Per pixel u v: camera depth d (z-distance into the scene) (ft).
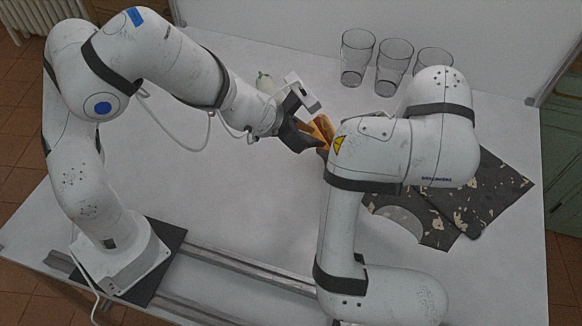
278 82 3.916
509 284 2.731
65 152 2.055
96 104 1.581
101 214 2.083
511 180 3.234
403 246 2.892
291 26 4.012
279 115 2.287
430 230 2.962
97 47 1.515
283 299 2.660
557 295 5.308
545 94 3.608
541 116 4.279
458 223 2.954
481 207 3.082
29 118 7.128
